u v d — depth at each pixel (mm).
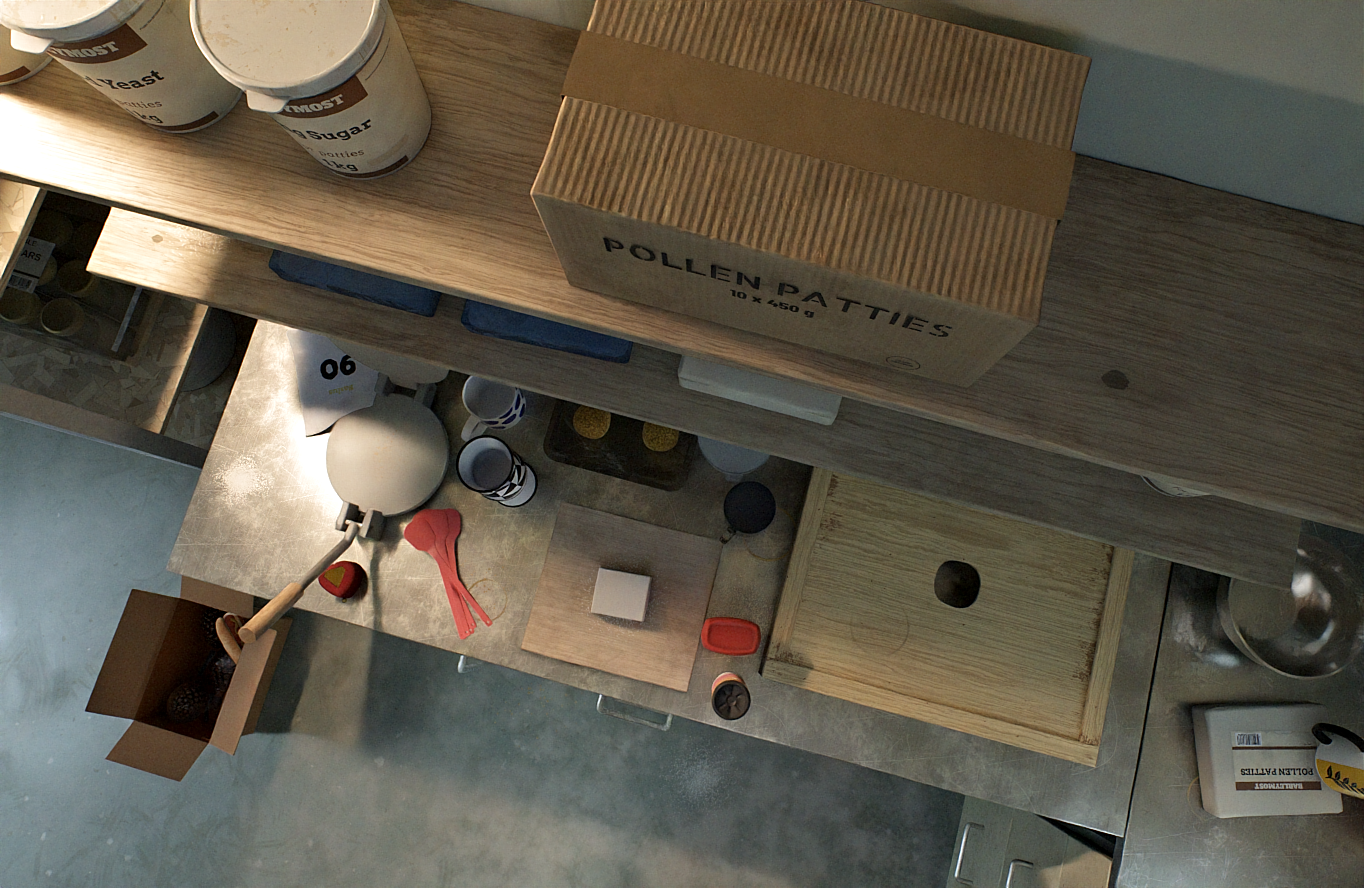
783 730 1352
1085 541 1317
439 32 760
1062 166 567
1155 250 727
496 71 754
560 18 755
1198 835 1326
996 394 705
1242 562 1001
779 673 1275
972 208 561
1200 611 1386
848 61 580
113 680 2003
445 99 749
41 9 596
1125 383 707
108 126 744
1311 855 1321
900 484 1016
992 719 1265
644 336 713
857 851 2168
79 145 740
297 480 1418
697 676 1366
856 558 1312
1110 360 710
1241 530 1007
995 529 1320
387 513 1379
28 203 1105
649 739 2214
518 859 2162
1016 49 582
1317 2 536
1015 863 1619
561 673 1366
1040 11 602
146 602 2037
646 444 1396
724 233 558
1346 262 726
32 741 2206
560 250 646
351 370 1449
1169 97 649
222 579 1389
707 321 715
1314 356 712
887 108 573
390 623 1378
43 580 2277
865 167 566
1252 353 712
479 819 2178
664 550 1384
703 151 568
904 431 1026
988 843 1866
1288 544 1005
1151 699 1361
